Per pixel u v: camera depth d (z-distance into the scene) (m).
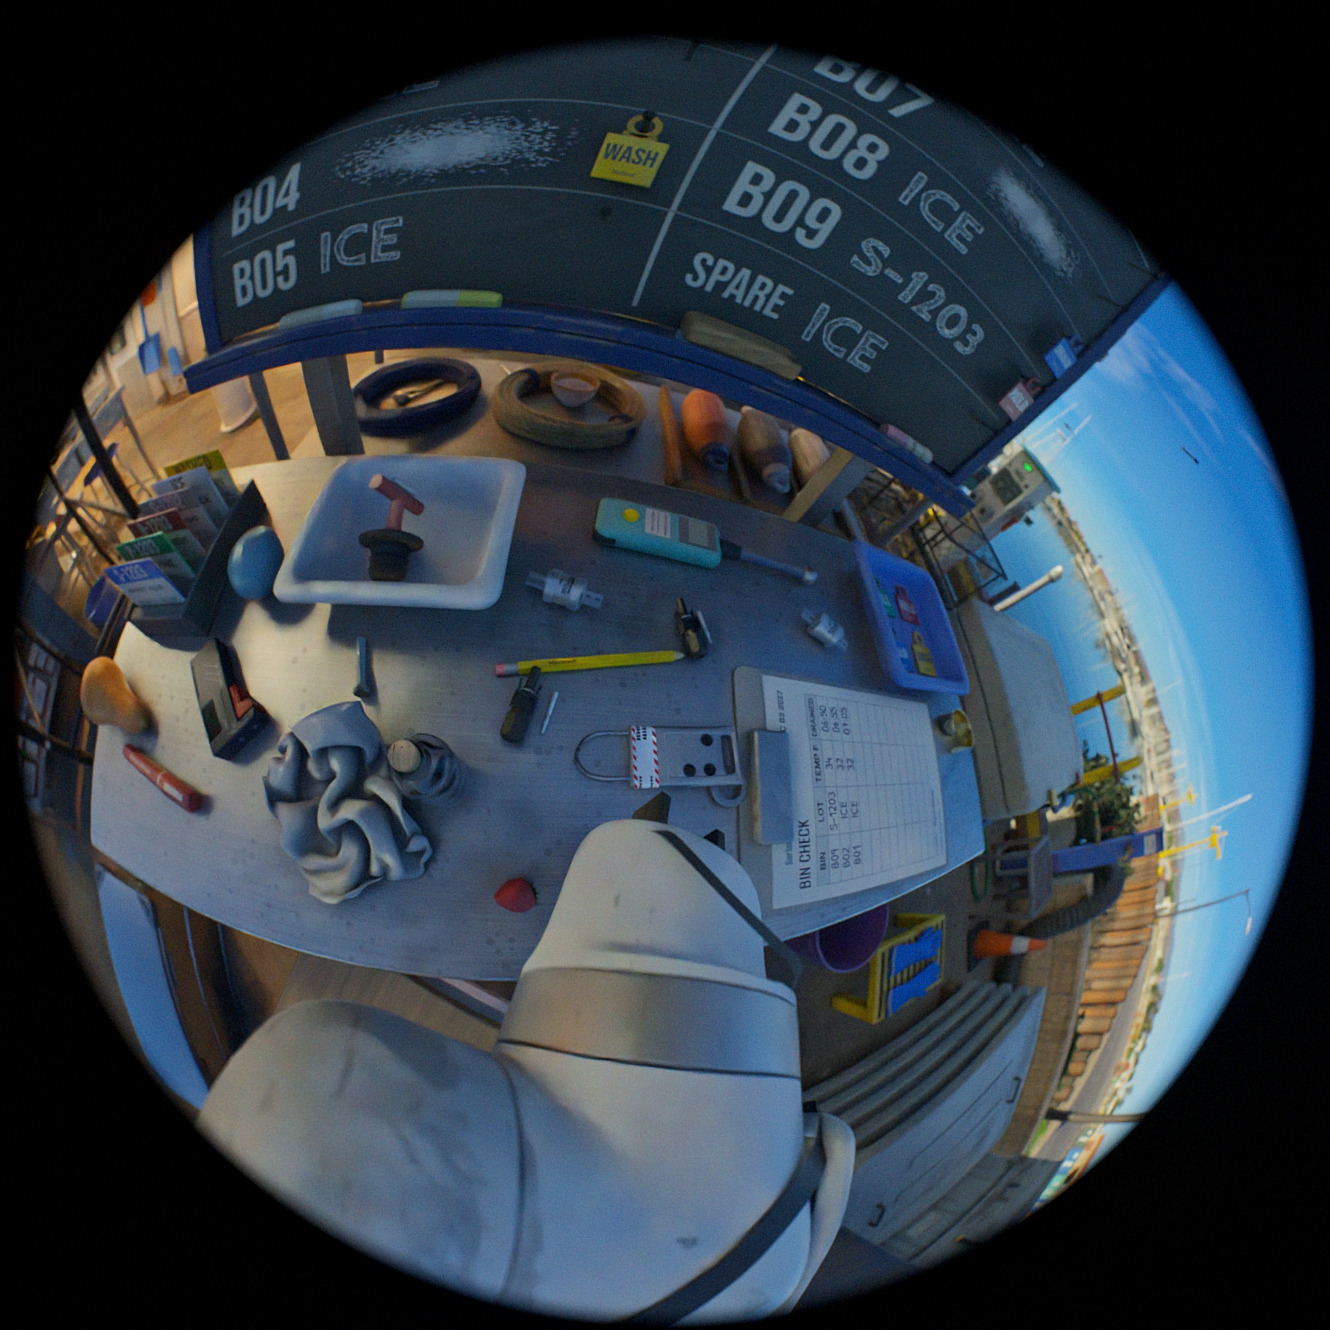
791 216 0.140
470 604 0.243
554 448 0.692
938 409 0.311
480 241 0.146
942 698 0.470
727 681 0.347
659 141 0.076
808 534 0.486
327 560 0.241
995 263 0.109
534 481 0.362
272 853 0.163
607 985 0.060
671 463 0.748
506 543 0.268
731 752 0.310
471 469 0.289
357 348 0.165
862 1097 0.660
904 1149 0.354
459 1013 0.240
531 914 0.224
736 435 0.948
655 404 0.885
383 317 0.150
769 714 0.343
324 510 0.224
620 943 0.073
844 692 0.388
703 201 0.135
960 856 0.378
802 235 0.157
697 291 0.223
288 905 0.155
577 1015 0.054
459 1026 0.233
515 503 0.285
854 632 0.441
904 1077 0.660
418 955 0.183
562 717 0.285
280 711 0.201
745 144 0.074
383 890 0.192
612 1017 0.053
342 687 0.229
